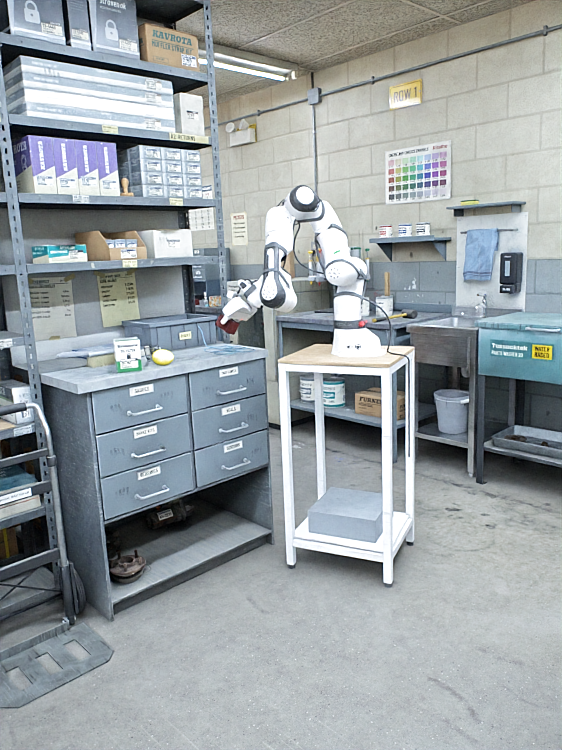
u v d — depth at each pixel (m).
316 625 2.230
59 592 2.469
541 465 3.718
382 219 4.391
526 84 3.515
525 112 3.545
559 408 3.683
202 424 2.486
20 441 2.572
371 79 4.235
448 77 3.851
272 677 1.968
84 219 2.674
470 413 3.508
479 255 3.794
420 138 4.066
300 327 4.258
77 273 2.680
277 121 4.981
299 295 4.604
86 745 1.724
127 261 2.506
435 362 3.603
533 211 3.604
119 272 2.815
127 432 2.254
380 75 4.208
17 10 2.124
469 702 1.826
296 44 3.989
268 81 4.831
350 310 2.459
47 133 2.482
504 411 3.947
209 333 2.867
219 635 2.195
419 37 3.936
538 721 1.743
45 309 2.598
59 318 2.646
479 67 3.697
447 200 3.995
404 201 4.224
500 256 3.692
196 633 2.213
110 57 2.360
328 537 2.581
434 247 4.122
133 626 2.270
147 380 2.273
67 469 2.365
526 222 3.638
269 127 5.057
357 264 2.451
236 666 2.027
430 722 1.756
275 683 1.940
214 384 2.504
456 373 4.082
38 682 1.983
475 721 1.753
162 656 2.093
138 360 2.266
